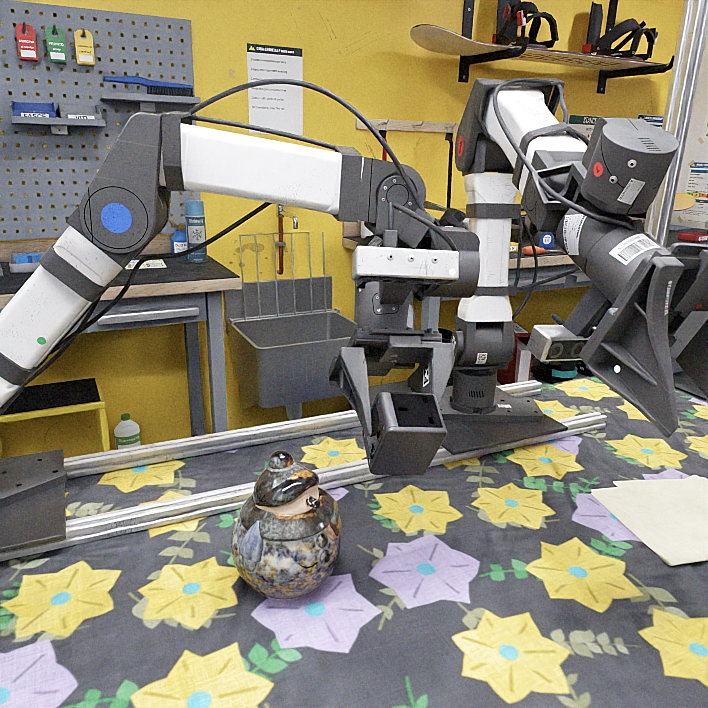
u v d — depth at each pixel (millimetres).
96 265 559
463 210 2517
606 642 527
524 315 3126
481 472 798
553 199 545
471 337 827
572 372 2828
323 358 2188
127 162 522
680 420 969
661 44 2985
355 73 2349
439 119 2569
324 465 805
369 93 2398
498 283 818
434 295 627
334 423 898
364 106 2405
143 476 768
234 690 472
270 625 536
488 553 639
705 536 669
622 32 2564
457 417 884
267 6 2136
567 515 709
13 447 2205
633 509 717
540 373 2913
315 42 2246
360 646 516
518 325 2763
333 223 2498
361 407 542
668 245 2517
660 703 470
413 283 537
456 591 583
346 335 2460
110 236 540
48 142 1955
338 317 2515
